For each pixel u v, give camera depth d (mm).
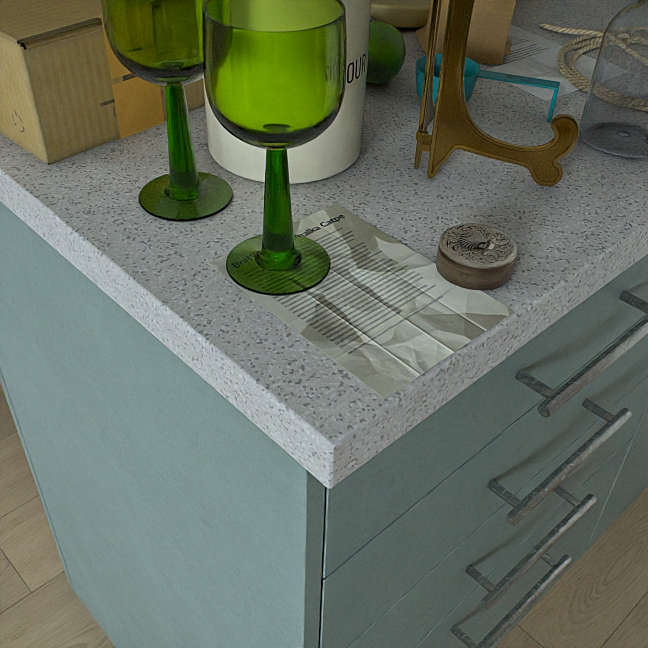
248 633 704
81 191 629
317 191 638
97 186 636
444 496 667
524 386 669
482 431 652
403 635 787
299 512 506
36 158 668
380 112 752
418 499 628
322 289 539
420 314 521
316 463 454
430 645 880
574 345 707
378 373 477
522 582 1052
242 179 650
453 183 653
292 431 459
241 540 611
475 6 808
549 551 1073
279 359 485
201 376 524
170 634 941
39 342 803
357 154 671
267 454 504
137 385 634
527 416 715
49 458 1020
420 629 820
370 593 659
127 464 758
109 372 674
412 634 808
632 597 1375
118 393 681
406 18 902
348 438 441
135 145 690
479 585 900
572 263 570
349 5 570
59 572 1384
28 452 1111
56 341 754
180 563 771
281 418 462
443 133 631
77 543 1134
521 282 551
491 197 638
